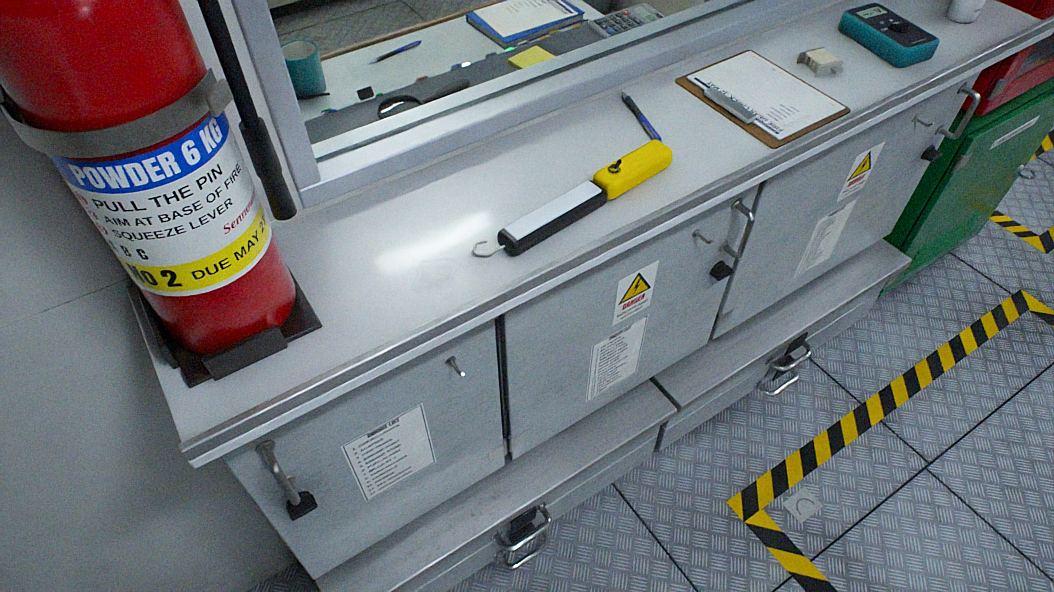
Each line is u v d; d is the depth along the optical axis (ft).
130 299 2.752
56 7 1.535
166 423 3.423
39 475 3.182
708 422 5.851
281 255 2.550
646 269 3.676
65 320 2.741
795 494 5.417
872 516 5.299
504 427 4.110
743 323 5.160
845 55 3.917
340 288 2.777
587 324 3.709
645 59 3.649
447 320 2.578
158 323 2.516
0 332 2.619
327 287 2.781
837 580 4.986
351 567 3.994
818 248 4.930
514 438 4.117
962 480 5.488
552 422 4.291
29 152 2.268
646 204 3.097
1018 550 5.131
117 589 4.083
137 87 1.726
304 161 2.870
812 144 3.320
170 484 3.738
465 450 3.866
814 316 5.199
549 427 4.315
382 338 2.609
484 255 2.836
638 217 3.041
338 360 2.543
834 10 4.264
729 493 5.430
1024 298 6.728
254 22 2.390
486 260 2.874
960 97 4.594
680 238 3.669
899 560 5.077
